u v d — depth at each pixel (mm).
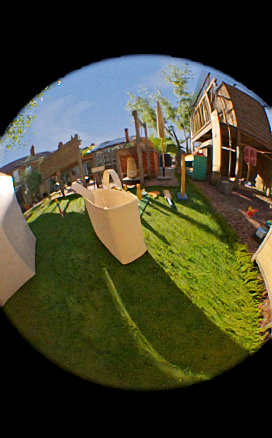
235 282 304
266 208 867
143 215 905
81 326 203
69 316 226
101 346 147
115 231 365
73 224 888
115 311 287
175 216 842
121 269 462
